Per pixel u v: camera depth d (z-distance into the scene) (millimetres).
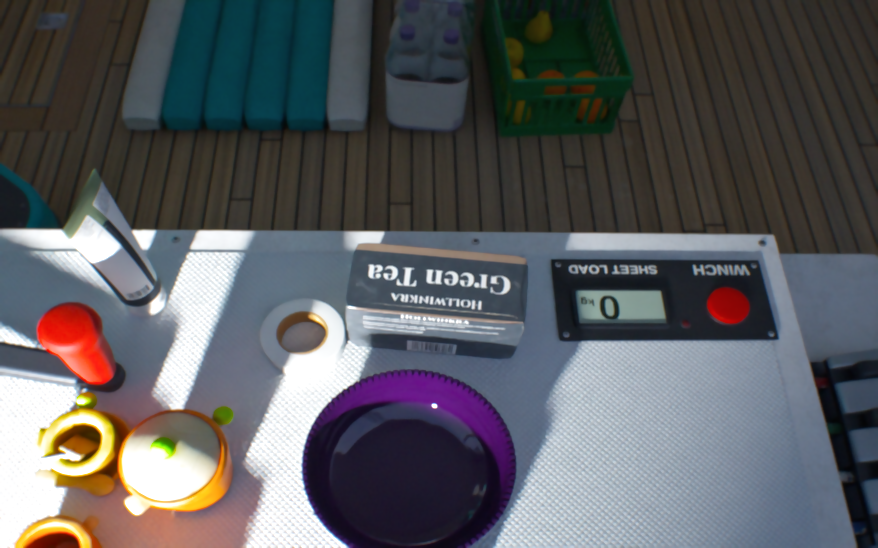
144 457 504
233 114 1755
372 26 2018
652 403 626
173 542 555
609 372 639
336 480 573
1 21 1982
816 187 1807
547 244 702
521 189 1765
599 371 639
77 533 517
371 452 589
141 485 503
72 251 676
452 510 568
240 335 642
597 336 652
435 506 570
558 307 664
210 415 606
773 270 698
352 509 564
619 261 691
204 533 559
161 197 1713
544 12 1916
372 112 1865
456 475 583
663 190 1781
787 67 2010
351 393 572
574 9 2036
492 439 574
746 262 696
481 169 1790
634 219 1736
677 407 625
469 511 565
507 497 534
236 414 607
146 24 1875
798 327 669
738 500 587
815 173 1829
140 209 1695
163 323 645
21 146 1772
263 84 1778
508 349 619
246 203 1714
